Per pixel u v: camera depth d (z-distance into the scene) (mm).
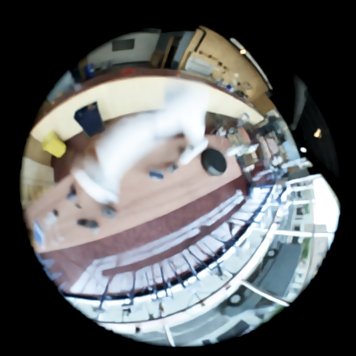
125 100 1318
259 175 3326
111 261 1151
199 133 355
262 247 1212
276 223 1496
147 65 2434
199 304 599
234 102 2357
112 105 1245
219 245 2049
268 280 1504
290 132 4458
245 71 1661
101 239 1193
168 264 1555
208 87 1617
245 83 2506
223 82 2741
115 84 793
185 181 815
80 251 885
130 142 154
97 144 1411
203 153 881
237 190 2542
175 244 1695
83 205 477
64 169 1003
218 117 2925
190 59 1318
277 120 5288
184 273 1610
